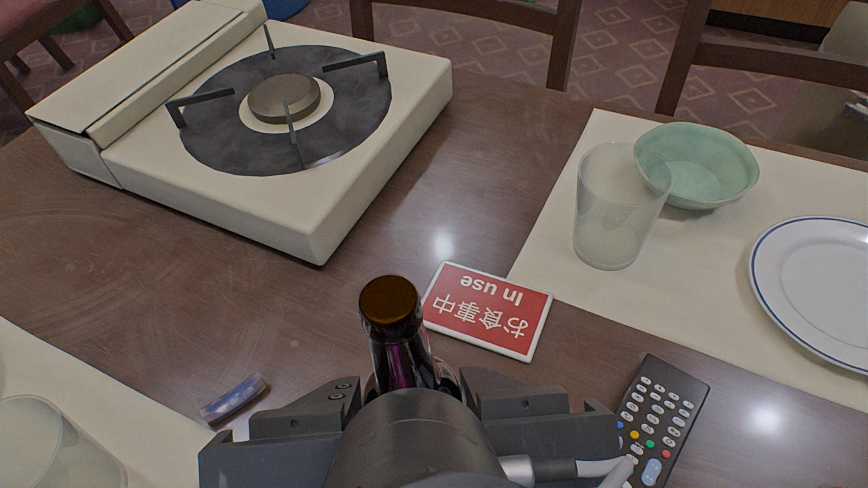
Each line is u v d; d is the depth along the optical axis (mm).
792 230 492
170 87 596
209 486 192
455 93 676
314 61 626
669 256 498
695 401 391
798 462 380
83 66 2118
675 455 369
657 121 619
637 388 398
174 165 527
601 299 473
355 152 523
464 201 558
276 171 509
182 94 603
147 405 436
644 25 2063
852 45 955
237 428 419
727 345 439
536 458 188
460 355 447
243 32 665
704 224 519
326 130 544
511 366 439
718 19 2005
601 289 480
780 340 439
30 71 2119
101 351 471
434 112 619
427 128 616
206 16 661
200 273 519
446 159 600
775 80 1801
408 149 587
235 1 685
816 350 416
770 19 1928
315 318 479
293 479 194
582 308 469
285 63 627
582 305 470
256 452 193
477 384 257
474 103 661
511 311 464
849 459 379
